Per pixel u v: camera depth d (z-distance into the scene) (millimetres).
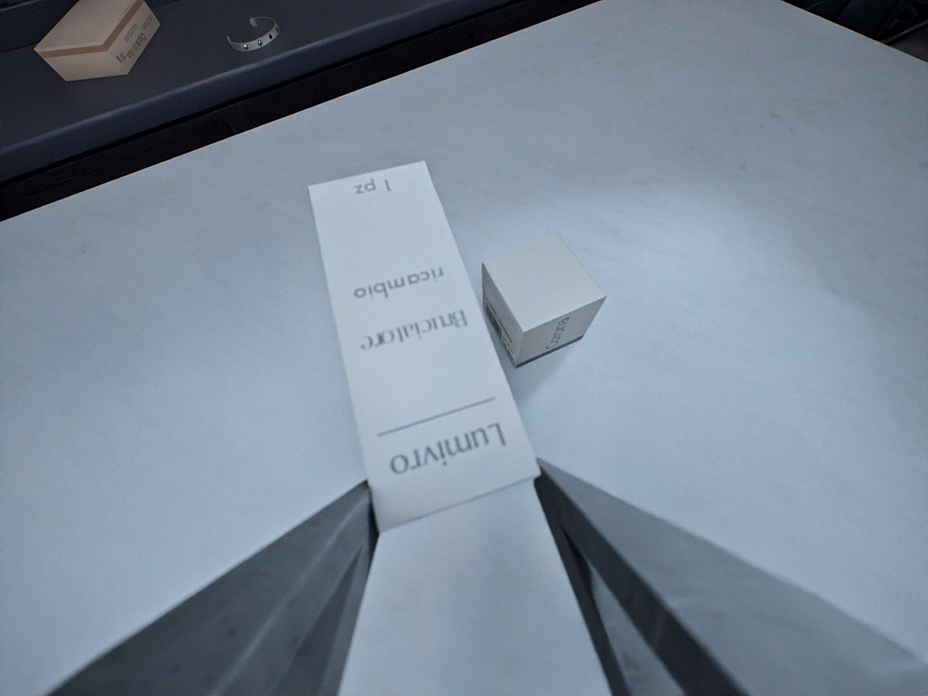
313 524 66
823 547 187
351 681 175
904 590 177
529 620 181
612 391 232
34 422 248
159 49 415
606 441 218
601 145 340
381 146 361
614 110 363
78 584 201
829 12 883
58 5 429
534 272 206
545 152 341
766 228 283
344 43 413
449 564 194
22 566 207
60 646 189
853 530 189
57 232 334
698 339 244
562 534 77
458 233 301
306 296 282
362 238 107
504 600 185
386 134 369
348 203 112
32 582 203
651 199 305
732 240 280
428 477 83
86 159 397
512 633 179
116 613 194
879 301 248
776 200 295
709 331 246
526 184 323
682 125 346
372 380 91
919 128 323
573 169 328
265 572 53
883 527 189
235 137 384
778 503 197
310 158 359
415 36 454
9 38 430
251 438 233
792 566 184
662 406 225
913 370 225
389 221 110
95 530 213
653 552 52
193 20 444
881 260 263
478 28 495
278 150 369
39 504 222
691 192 306
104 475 228
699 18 433
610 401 229
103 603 196
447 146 354
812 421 215
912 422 211
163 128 411
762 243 277
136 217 336
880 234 274
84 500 222
